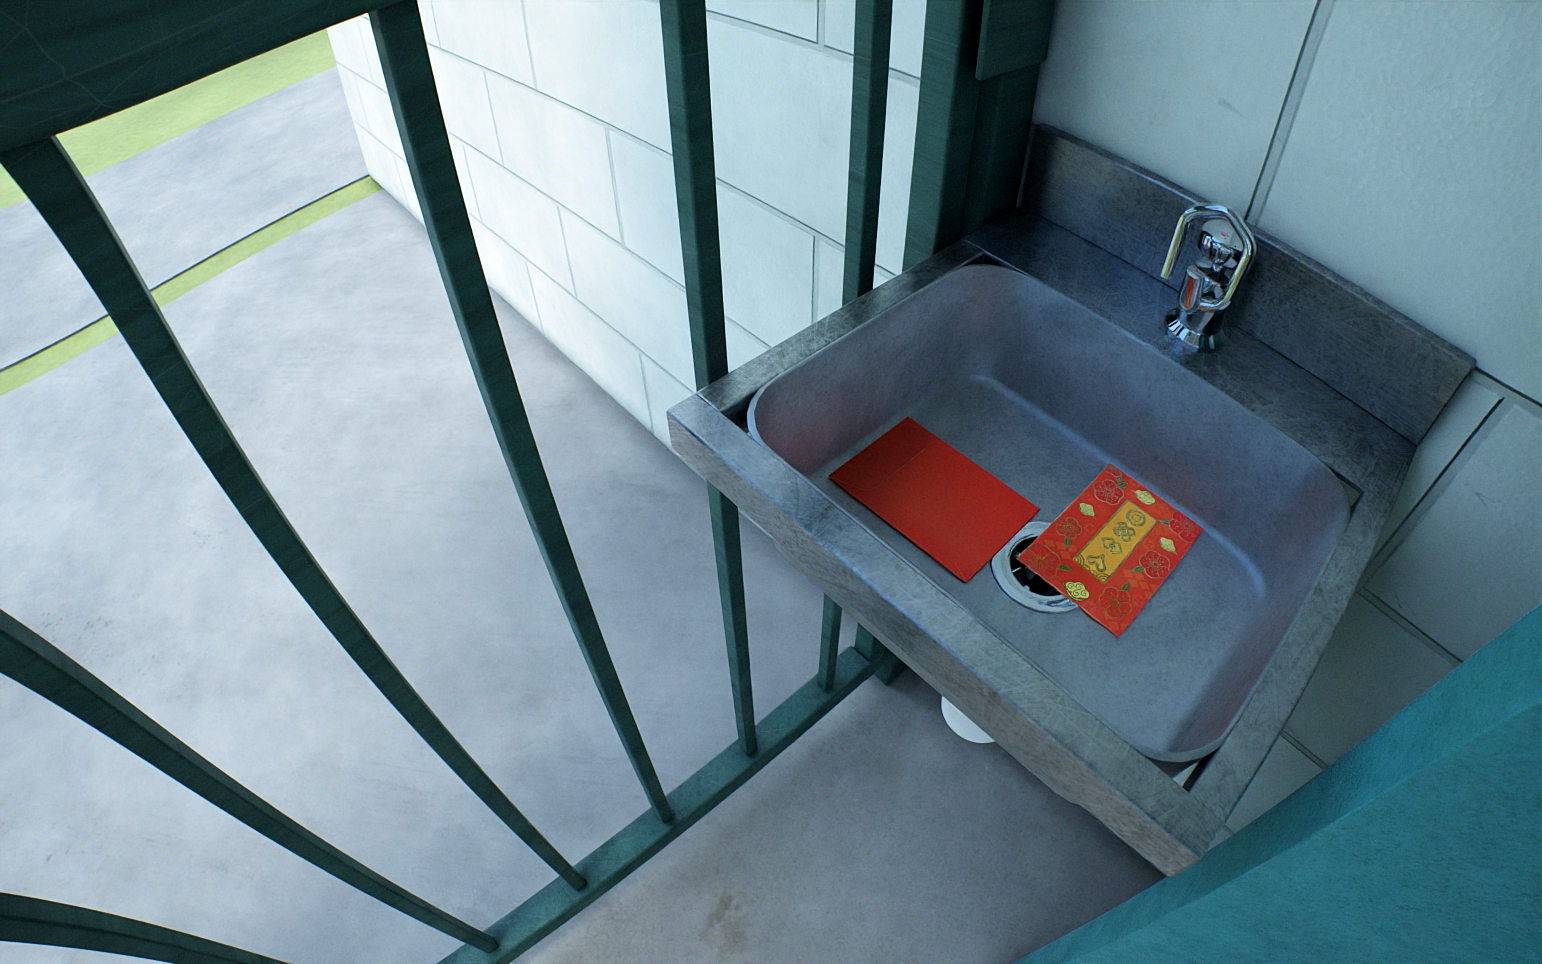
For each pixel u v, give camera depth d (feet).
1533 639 0.668
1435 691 0.821
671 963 2.832
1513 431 1.189
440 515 4.370
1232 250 1.346
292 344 5.488
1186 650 1.418
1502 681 0.690
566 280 4.555
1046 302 1.682
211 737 3.383
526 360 5.246
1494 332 1.143
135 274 0.714
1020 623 1.475
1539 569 1.254
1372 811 0.869
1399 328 1.267
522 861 3.104
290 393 5.110
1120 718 1.334
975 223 1.859
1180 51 1.371
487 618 3.924
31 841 2.941
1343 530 1.212
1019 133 1.732
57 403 5.171
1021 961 2.531
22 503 4.436
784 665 3.755
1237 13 1.230
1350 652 1.752
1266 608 1.430
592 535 4.275
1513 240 1.051
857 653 3.355
